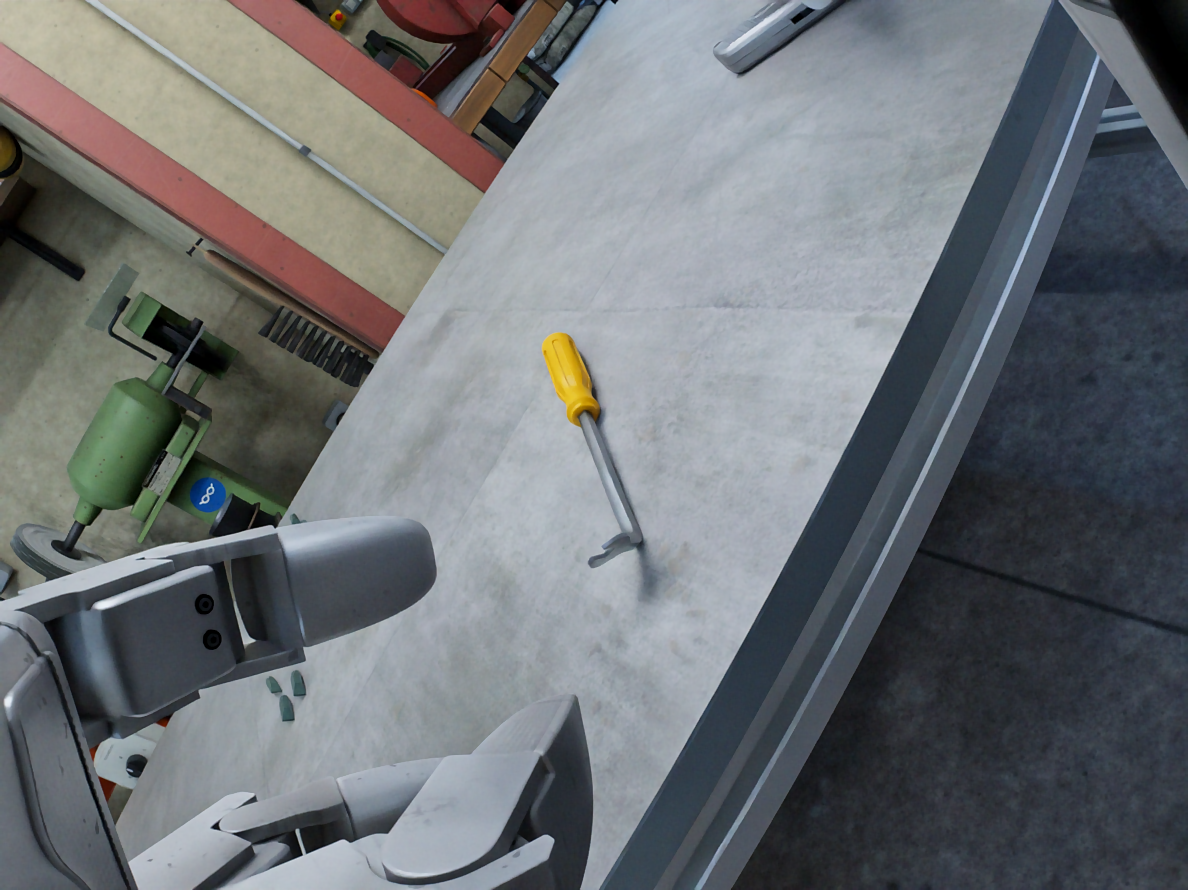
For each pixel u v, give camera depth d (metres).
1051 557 0.968
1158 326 0.998
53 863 0.072
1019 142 0.286
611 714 0.278
